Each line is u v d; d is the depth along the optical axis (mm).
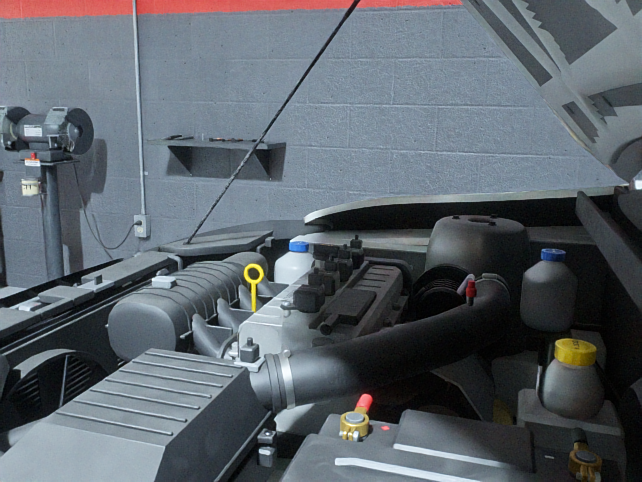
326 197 2950
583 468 515
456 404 941
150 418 603
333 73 2818
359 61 2772
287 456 921
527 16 905
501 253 1282
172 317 950
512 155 2659
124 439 565
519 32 1119
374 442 579
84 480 532
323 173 2930
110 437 568
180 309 970
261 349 902
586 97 1020
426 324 800
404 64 2716
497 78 2614
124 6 3060
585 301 1357
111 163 3268
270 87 2921
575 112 1239
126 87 3149
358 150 2856
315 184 2953
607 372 1227
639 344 987
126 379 687
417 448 536
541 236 1390
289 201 3010
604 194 1427
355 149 2860
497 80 2616
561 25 792
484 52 2609
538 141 2617
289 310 921
